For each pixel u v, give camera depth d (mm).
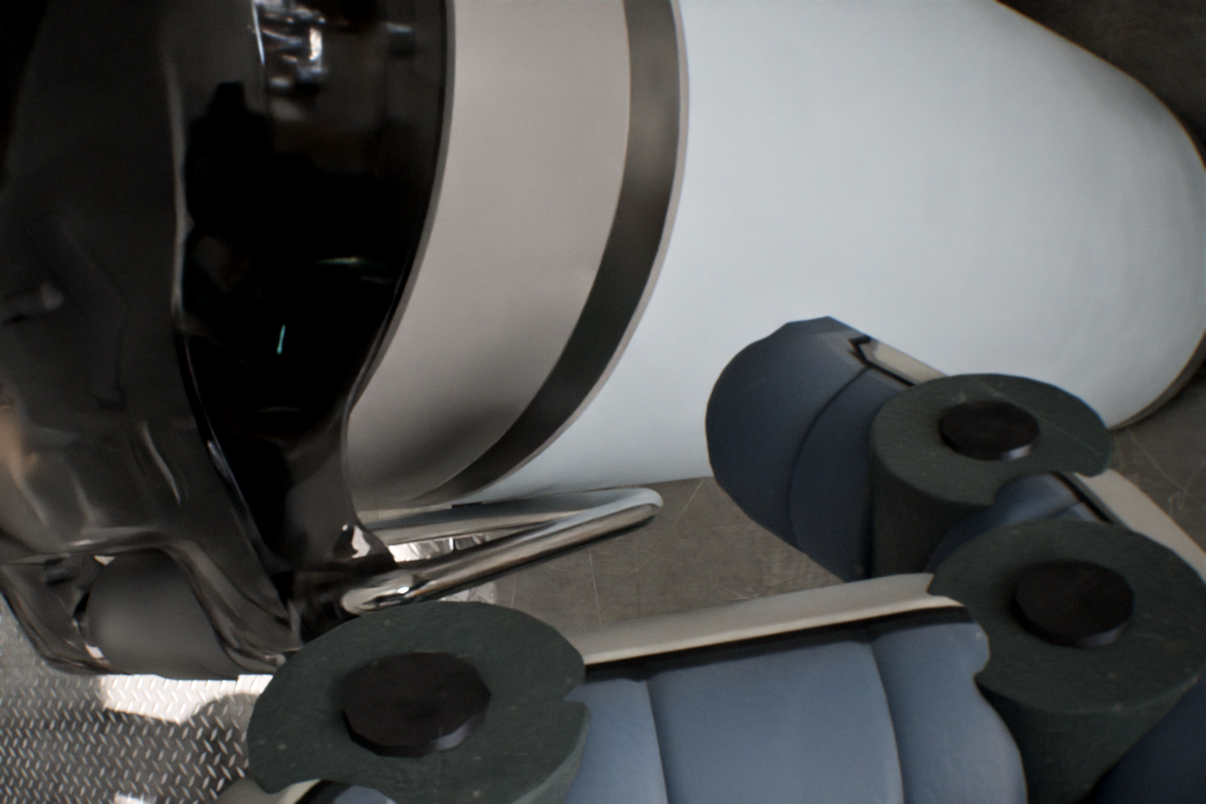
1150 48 274
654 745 59
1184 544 75
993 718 57
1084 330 209
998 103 175
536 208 117
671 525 378
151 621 129
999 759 56
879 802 57
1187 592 59
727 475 102
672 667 61
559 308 125
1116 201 205
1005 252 178
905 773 57
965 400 90
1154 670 55
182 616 125
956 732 57
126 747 2245
